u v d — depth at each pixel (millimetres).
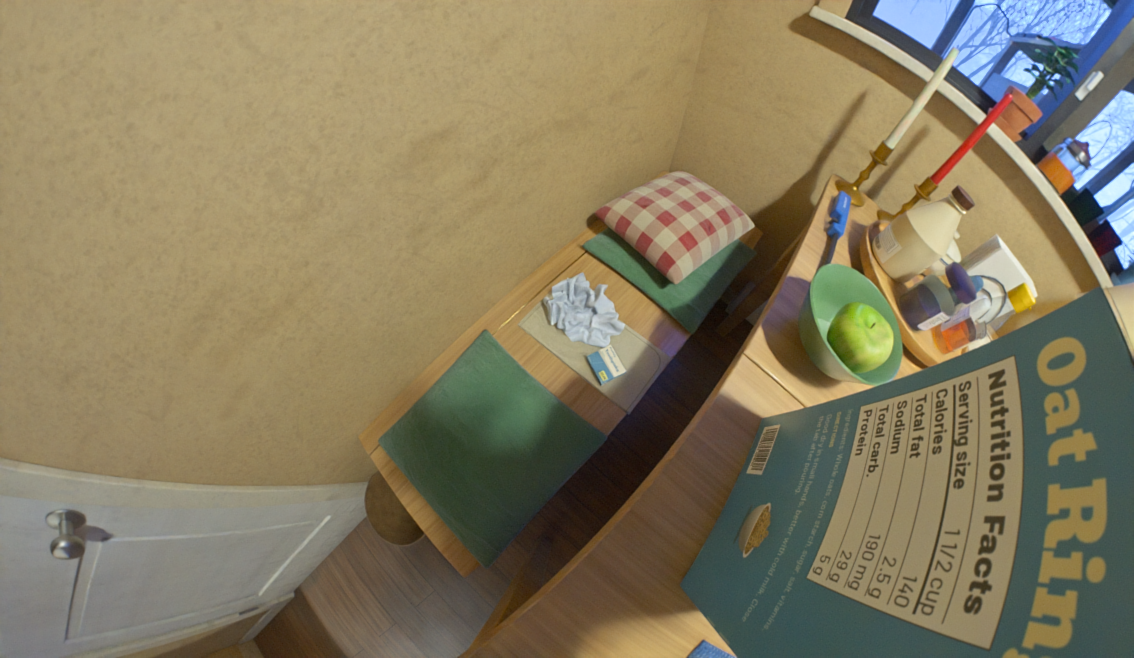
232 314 209
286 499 408
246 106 120
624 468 923
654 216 595
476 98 301
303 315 299
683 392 1028
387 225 333
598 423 561
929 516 60
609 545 228
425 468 485
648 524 235
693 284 648
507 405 537
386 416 561
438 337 582
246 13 68
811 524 127
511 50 279
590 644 185
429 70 232
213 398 218
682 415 994
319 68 149
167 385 153
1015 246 226
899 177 400
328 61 151
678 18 404
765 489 196
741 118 610
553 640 187
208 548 253
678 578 212
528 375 576
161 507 146
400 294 428
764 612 110
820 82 401
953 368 80
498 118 348
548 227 636
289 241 233
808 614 84
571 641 187
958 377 75
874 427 121
